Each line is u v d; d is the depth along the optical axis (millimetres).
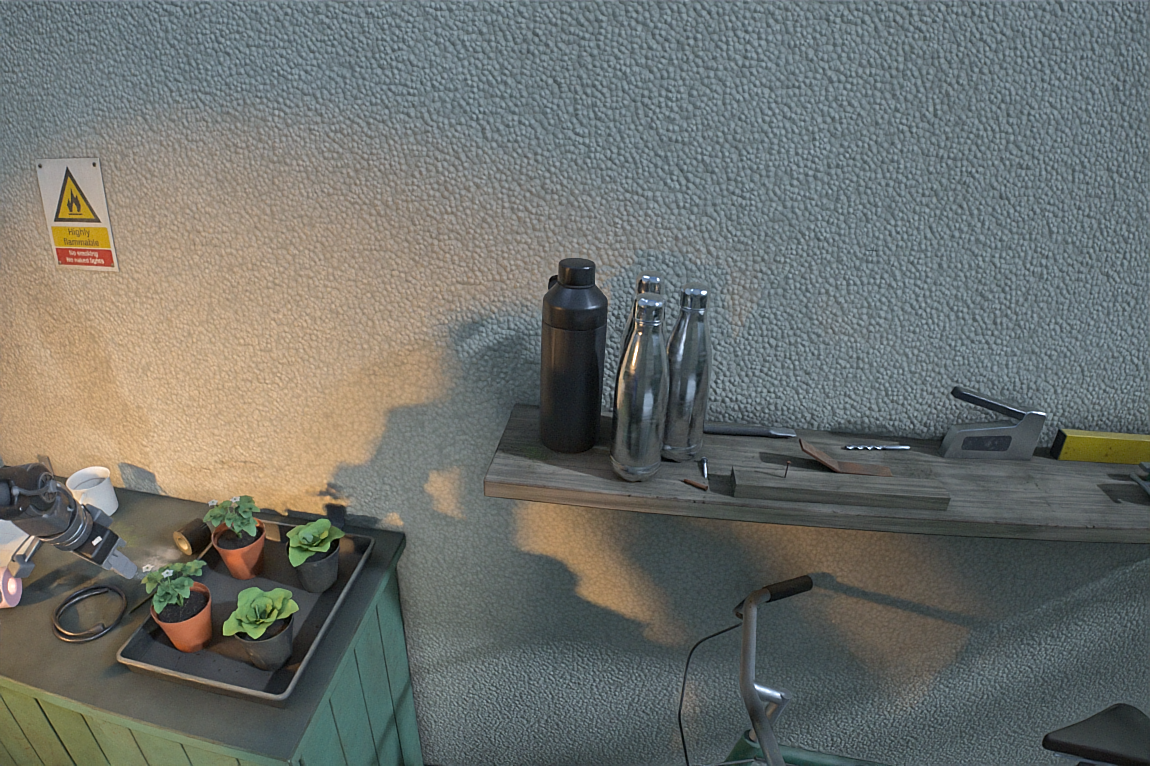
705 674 1297
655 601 1226
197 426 1174
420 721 1458
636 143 896
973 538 1102
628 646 1283
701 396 894
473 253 985
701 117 873
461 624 1305
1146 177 827
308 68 894
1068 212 863
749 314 980
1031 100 810
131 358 1130
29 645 869
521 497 881
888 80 825
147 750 875
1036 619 1167
